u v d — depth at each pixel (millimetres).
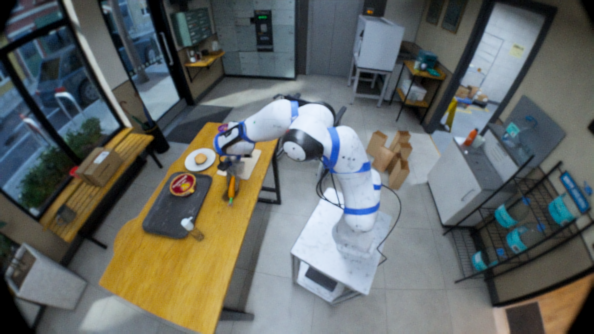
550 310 981
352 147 496
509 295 1058
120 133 2048
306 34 3829
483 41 3153
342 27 3723
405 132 2441
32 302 805
